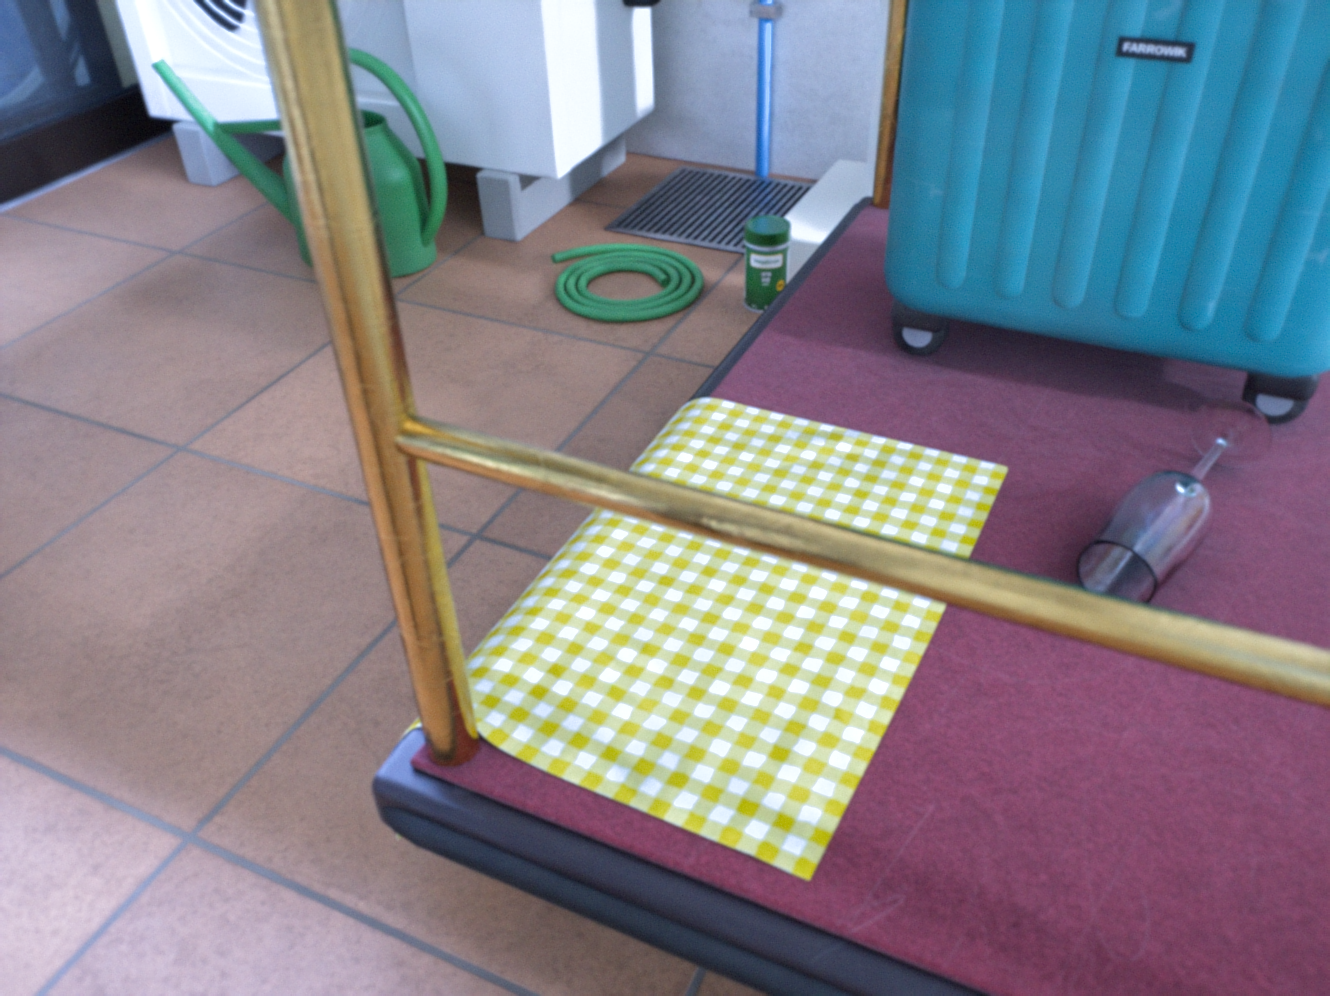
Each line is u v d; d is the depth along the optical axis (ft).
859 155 5.960
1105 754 2.164
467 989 2.502
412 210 5.204
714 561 2.647
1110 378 3.236
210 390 4.581
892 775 2.141
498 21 5.038
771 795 2.108
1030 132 2.777
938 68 2.801
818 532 1.495
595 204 5.968
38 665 3.356
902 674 2.342
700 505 1.553
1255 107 2.535
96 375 4.708
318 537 3.798
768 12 5.655
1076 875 1.957
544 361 4.679
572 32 5.164
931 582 1.434
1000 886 1.945
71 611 3.542
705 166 6.343
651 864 2.029
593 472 1.618
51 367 4.774
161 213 6.060
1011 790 2.104
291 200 5.290
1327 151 2.523
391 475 1.769
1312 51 2.438
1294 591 2.507
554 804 2.113
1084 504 2.778
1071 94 2.697
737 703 2.292
